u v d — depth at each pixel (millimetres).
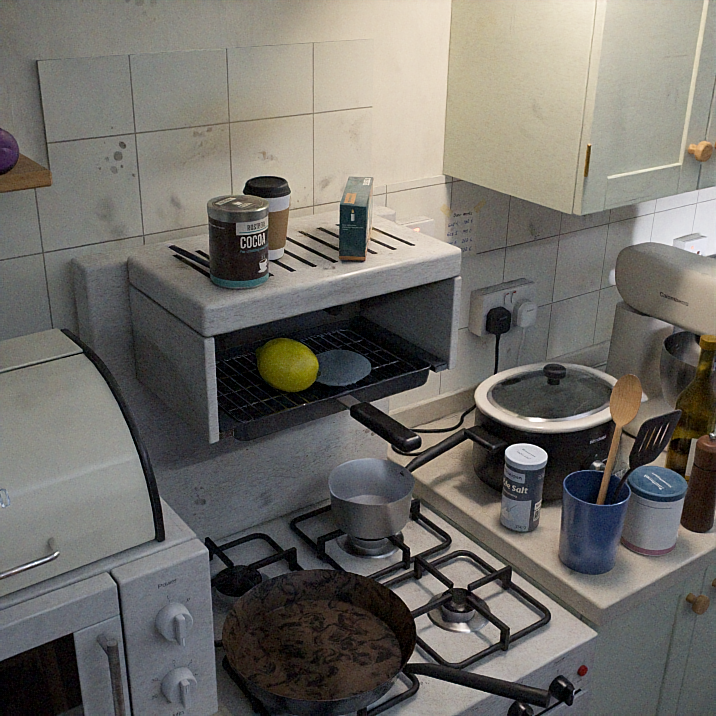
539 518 1625
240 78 1457
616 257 2155
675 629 1658
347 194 1358
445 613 1473
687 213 2253
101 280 1350
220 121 1463
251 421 1291
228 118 1469
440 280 1448
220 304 1196
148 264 1320
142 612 1088
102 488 1069
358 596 1426
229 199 1239
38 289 1388
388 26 1591
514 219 1918
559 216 1993
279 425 1325
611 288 2184
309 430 1682
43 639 1021
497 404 1683
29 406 1072
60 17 1280
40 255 1372
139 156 1406
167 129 1417
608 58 1431
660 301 1855
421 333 1519
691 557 1558
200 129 1448
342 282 1296
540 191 1578
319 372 1385
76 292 1385
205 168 1476
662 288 1843
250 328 1530
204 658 1170
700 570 1585
